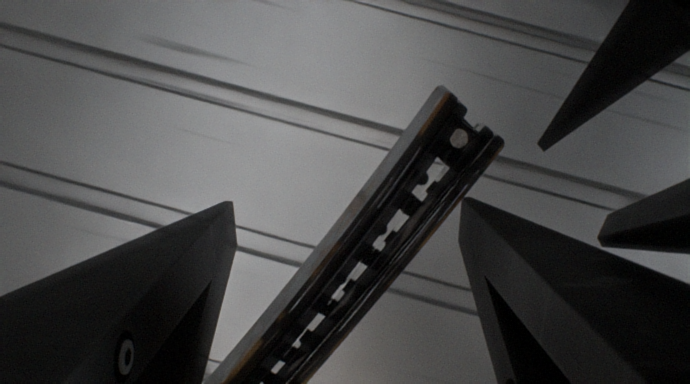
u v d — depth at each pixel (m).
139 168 0.349
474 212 0.134
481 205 0.137
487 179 0.347
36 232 0.350
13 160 0.350
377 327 0.346
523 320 0.111
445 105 0.126
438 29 0.348
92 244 0.349
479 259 0.133
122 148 0.350
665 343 0.081
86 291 0.098
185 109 0.349
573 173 0.346
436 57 0.348
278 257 0.354
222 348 0.347
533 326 0.106
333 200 0.348
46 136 0.350
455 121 0.126
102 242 0.349
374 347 0.346
